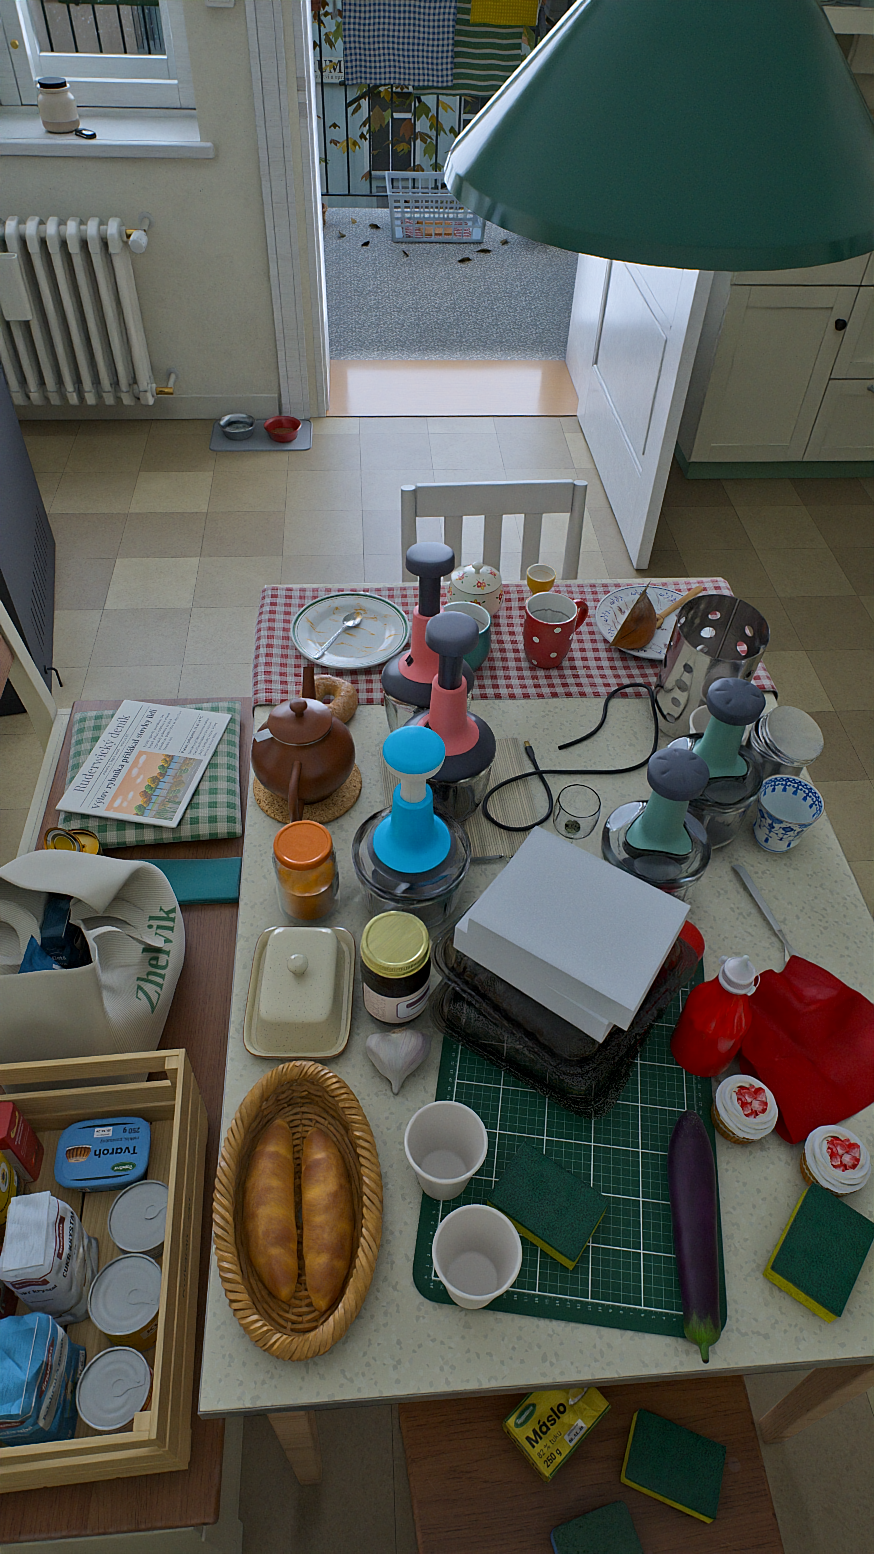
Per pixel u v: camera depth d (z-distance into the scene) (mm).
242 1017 1110
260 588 2889
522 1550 1031
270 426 3487
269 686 1479
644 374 2842
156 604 2820
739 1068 1090
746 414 3196
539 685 1508
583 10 620
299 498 3226
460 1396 884
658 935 954
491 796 1346
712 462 3359
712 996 997
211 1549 1212
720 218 588
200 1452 1079
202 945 1519
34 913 1386
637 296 2874
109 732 1759
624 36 593
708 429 3216
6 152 2884
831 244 605
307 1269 905
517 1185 960
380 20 4181
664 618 1621
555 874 993
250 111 2885
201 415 3545
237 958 1162
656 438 2740
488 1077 1068
